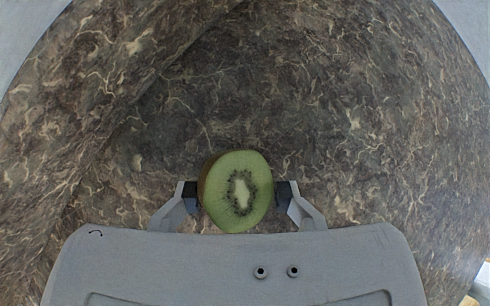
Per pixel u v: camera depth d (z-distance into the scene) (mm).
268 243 91
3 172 64
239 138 161
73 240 82
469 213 182
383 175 169
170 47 135
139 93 147
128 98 138
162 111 157
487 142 186
